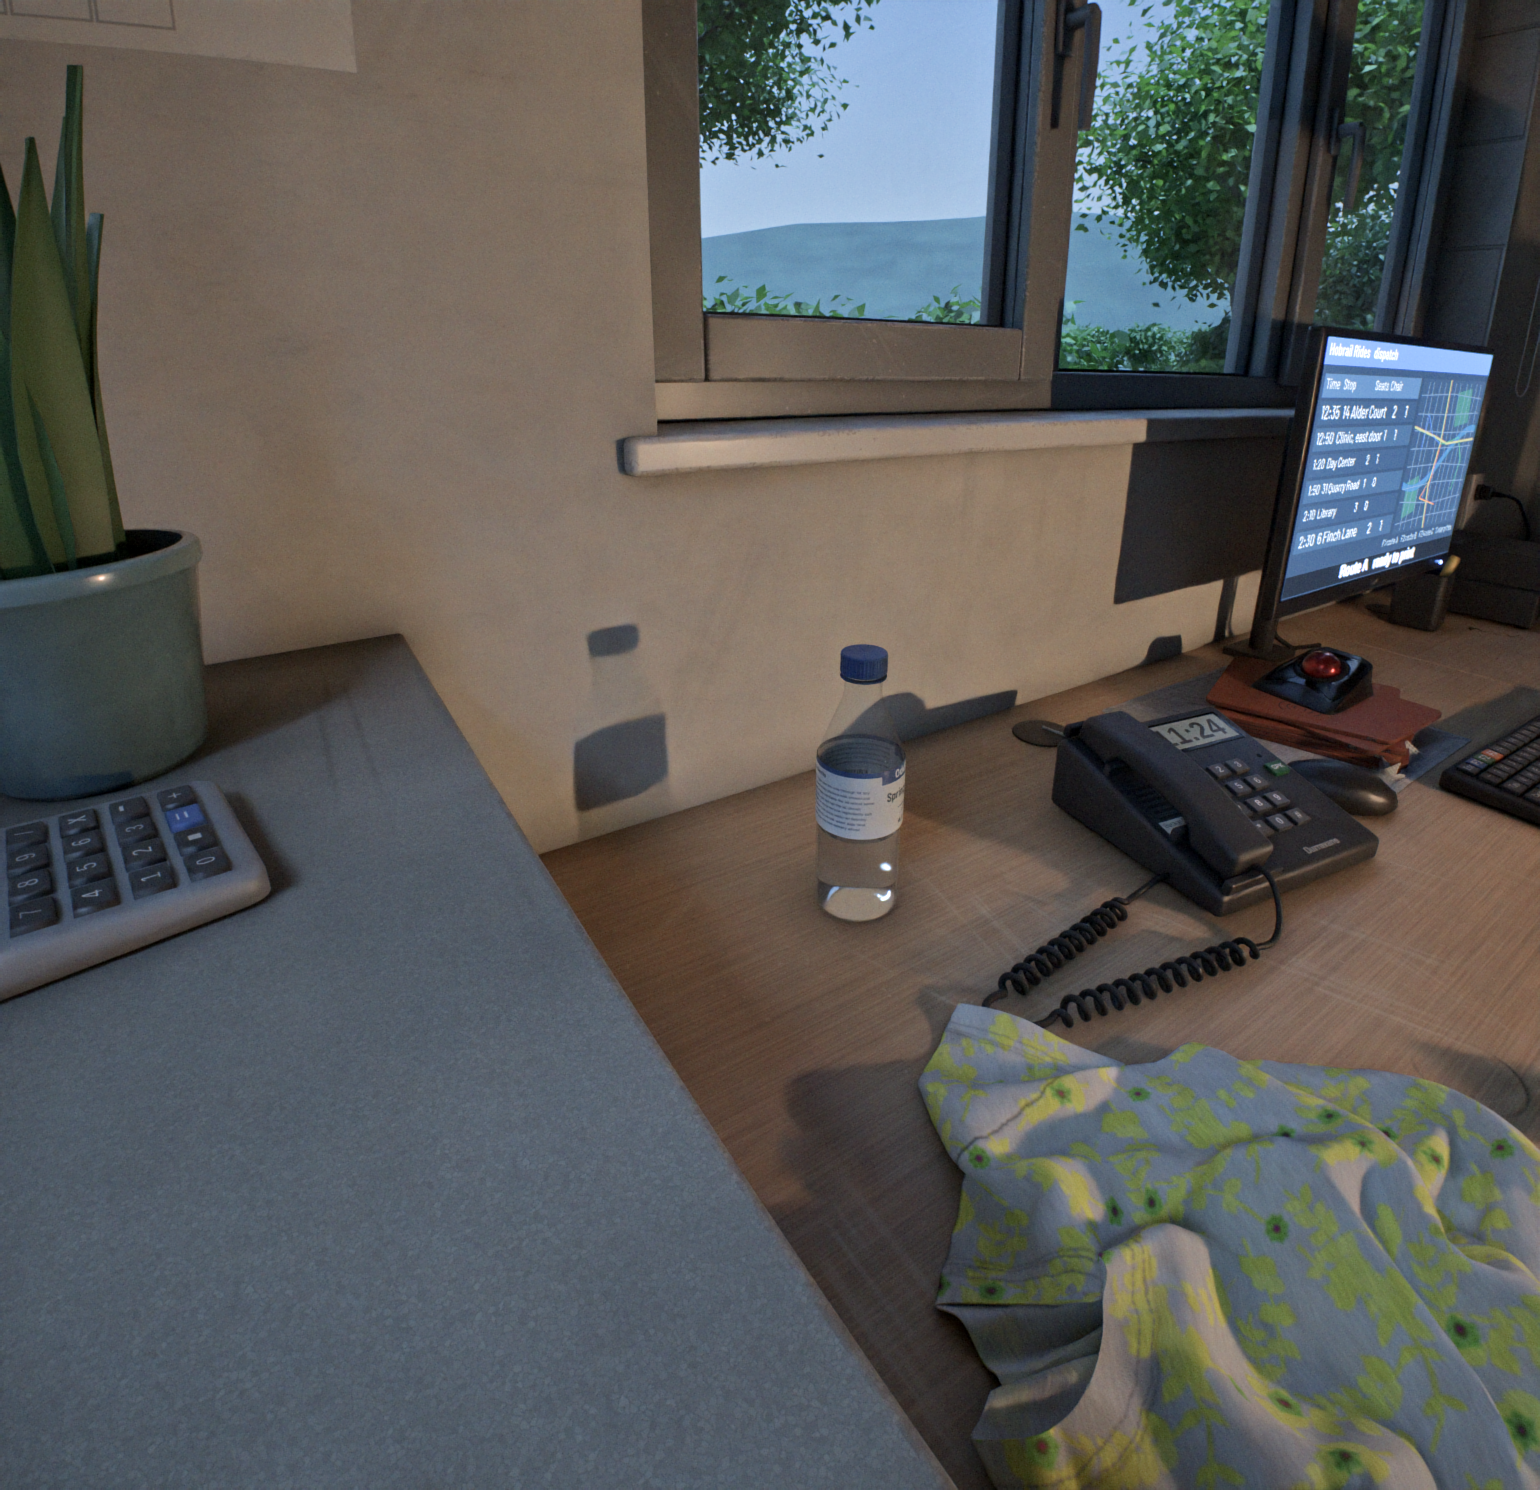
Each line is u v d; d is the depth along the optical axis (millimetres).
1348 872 662
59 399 319
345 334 504
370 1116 201
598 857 683
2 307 328
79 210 324
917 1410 311
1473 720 955
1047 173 926
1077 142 968
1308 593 920
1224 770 717
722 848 697
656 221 697
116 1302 155
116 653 336
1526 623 1296
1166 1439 284
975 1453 297
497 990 245
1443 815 746
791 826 732
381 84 475
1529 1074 460
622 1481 132
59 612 315
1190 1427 285
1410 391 936
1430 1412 291
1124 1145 420
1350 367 835
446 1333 154
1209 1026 506
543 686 648
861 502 774
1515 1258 329
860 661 550
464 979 249
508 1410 142
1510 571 1311
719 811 755
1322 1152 366
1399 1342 307
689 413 789
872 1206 395
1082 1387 301
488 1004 240
